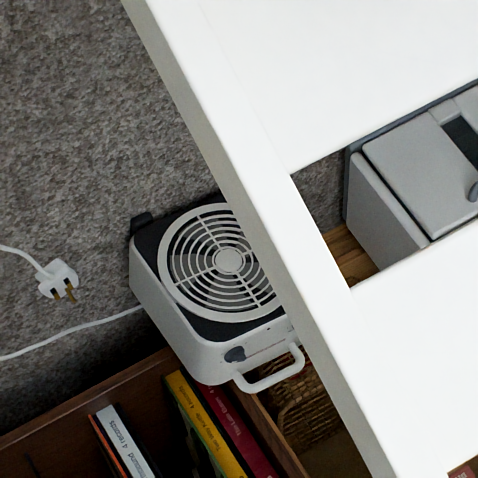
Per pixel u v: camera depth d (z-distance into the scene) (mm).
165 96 1573
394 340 499
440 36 515
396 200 1829
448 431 501
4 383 1904
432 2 516
